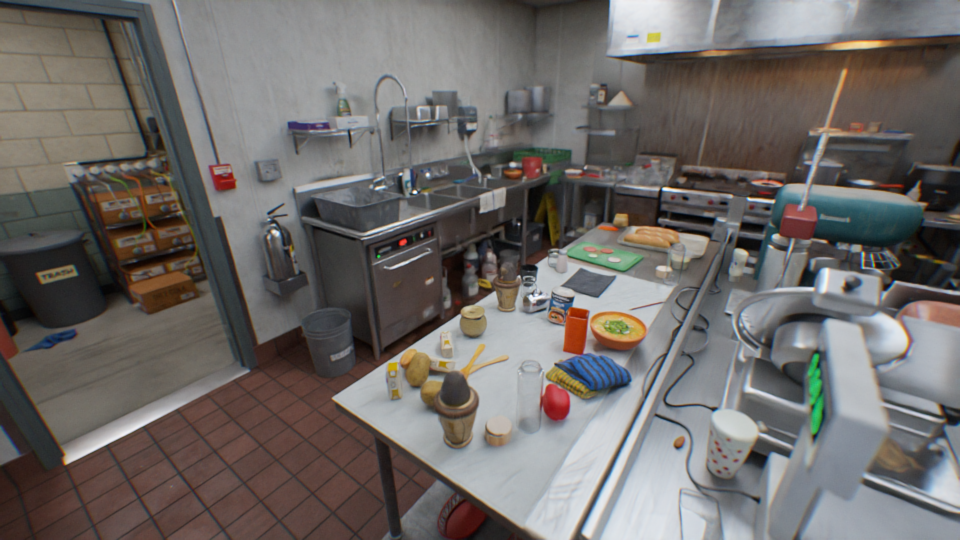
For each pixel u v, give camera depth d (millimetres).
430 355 1214
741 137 3699
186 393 2431
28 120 3055
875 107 3128
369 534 1646
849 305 759
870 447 443
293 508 1752
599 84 4278
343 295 2795
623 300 1637
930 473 795
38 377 2586
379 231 2420
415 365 1132
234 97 2221
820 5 2354
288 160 2549
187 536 1642
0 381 1736
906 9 2169
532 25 4405
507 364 1249
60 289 3052
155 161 3704
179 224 3677
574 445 959
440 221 2960
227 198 2311
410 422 1028
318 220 2587
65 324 3144
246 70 2238
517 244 4143
